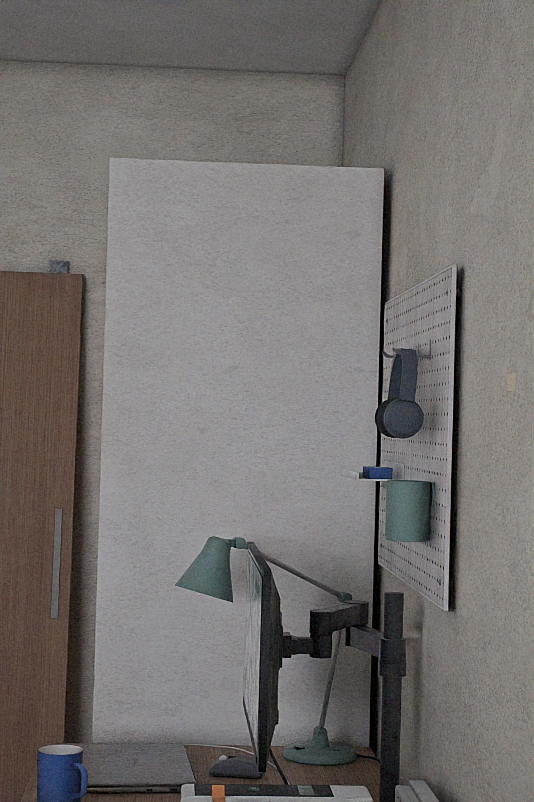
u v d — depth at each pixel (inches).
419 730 103.18
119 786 105.09
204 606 122.42
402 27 121.17
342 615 102.71
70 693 161.35
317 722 122.89
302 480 123.11
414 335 105.42
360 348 123.60
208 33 148.16
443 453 92.64
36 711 153.28
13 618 154.57
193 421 122.59
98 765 109.98
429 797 91.06
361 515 123.39
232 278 122.98
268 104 163.77
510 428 77.65
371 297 123.73
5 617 154.53
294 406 123.16
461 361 91.62
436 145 103.07
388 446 116.76
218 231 122.97
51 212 162.01
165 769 109.27
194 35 149.08
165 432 122.42
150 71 162.96
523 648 73.46
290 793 85.61
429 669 99.86
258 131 163.65
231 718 122.42
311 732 122.84
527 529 73.30
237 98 163.55
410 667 107.77
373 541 123.43
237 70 163.35
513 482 76.61
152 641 122.09
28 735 152.85
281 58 157.44
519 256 76.74
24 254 161.75
